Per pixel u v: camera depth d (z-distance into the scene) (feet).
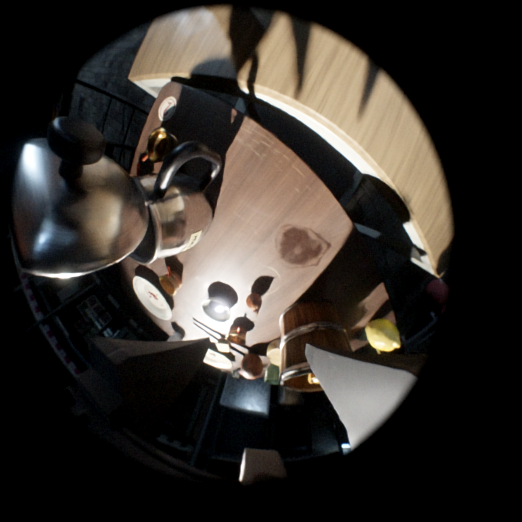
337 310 0.606
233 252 0.668
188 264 0.805
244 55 0.272
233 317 0.884
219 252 0.694
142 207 0.220
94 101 2.554
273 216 0.537
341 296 0.566
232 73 0.328
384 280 2.289
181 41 0.257
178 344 0.192
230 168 0.510
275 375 0.892
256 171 0.485
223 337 1.020
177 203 0.364
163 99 0.431
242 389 2.691
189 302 0.977
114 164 0.176
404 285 2.009
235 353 1.143
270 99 0.390
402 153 0.219
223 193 0.563
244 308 0.811
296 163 0.424
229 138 0.458
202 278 0.815
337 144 0.403
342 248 0.482
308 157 1.516
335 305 0.598
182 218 0.386
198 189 0.475
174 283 0.801
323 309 0.541
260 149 0.444
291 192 0.475
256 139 0.432
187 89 0.391
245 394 2.534
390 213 1.740
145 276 1.063
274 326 0.803
